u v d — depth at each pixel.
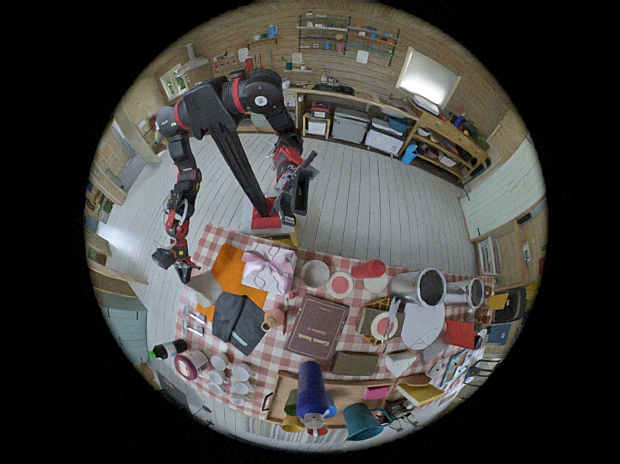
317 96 1.755
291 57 1.160
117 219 1.142
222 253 0.483
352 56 1.046
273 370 0.321
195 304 0.388
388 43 0.681
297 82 1.518
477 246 1.256
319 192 1.547
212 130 0.295
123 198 1.302
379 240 1.349
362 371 0.314
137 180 1.575
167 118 0.186
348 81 1.428
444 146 1.517
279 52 1.074
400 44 0.644
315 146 1.907
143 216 1.256
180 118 0.205
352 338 0.390
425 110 1.177
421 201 1.619
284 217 0.232
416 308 0.426
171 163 1.734
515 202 0.592
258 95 0.229
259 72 0.204
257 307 0.414
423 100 1.239
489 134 1.017
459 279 0.481
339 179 1.651
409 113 1.284
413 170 1.882
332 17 0.482
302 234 1.330
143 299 0.800
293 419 0.176
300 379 0.250
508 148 0.675
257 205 0.710
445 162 1.791
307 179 0.243
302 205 0.233
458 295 0.345
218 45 0.715
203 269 0.451
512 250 0.738
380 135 1.655
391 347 0.370
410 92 1.264
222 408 0.420
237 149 0.388
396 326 0.348
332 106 1.881
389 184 1.687
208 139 1.995
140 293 0.816
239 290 0.433
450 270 1.230
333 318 0.403
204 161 1.722
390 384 0.271
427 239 1.386
